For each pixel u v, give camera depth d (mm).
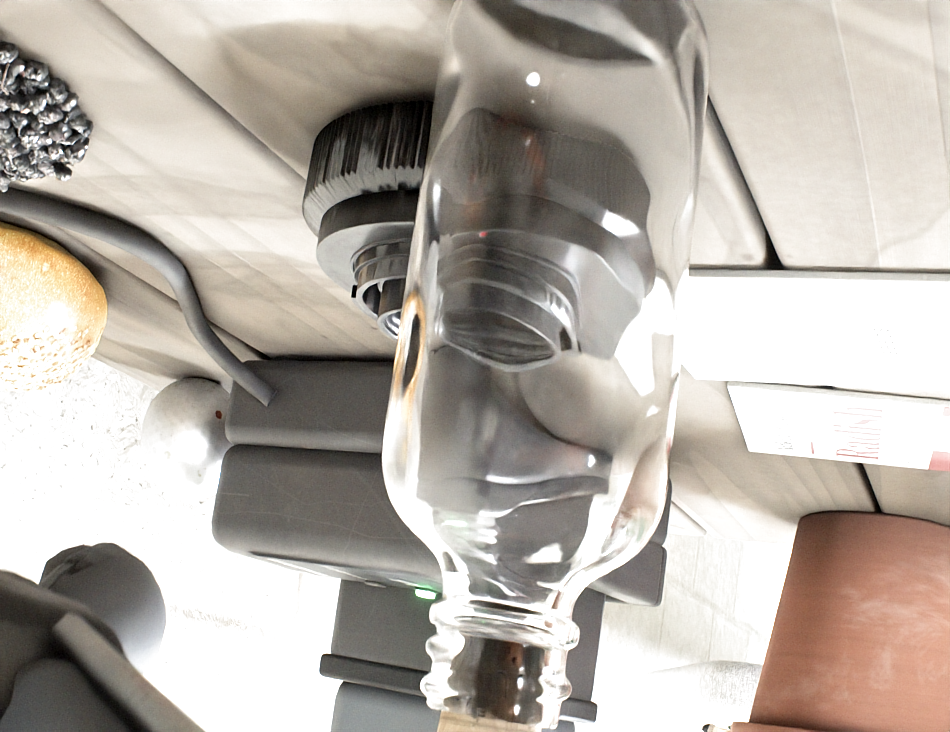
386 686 435
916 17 171
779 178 231
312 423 409
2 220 339
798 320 298
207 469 475
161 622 106
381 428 394
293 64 222
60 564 106
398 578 396
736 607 1698
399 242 231
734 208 249
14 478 465
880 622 498
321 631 685
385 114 225
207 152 268
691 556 1444
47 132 258
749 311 298
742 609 1737
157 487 548
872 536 512
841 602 507
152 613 105
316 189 237
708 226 260
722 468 485
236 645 609
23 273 331
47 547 484
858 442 399
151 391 542
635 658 1252
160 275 365
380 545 384
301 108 239
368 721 438
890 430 378
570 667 461
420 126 221
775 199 240
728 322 309
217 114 251
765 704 521
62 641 60
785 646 522
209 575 587
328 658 450
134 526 534
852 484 473
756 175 232
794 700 505
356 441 399
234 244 325
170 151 271
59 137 252
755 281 278
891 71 187
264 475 414
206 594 585
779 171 228
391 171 222
